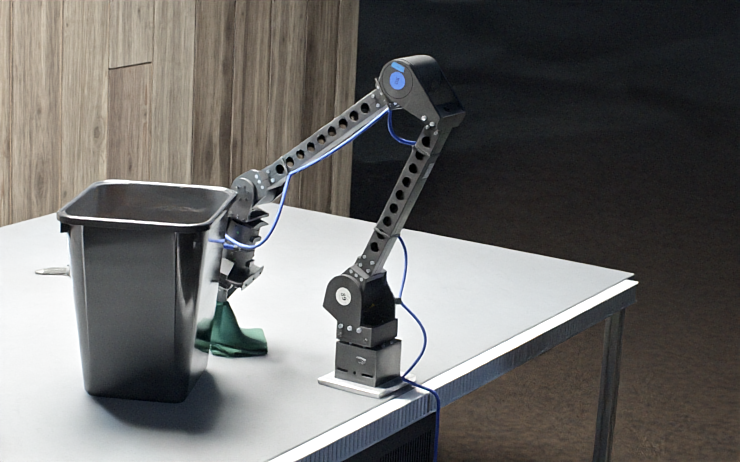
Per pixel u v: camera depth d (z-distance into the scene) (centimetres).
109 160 463.7
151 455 260.6
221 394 288.9
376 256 290.3
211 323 296.3
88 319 279.2
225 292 309.0
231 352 307.6
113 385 282.9
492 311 343.8
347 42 556.5
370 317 298.8
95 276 276.2
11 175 430.9
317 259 375.9
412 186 283.6
